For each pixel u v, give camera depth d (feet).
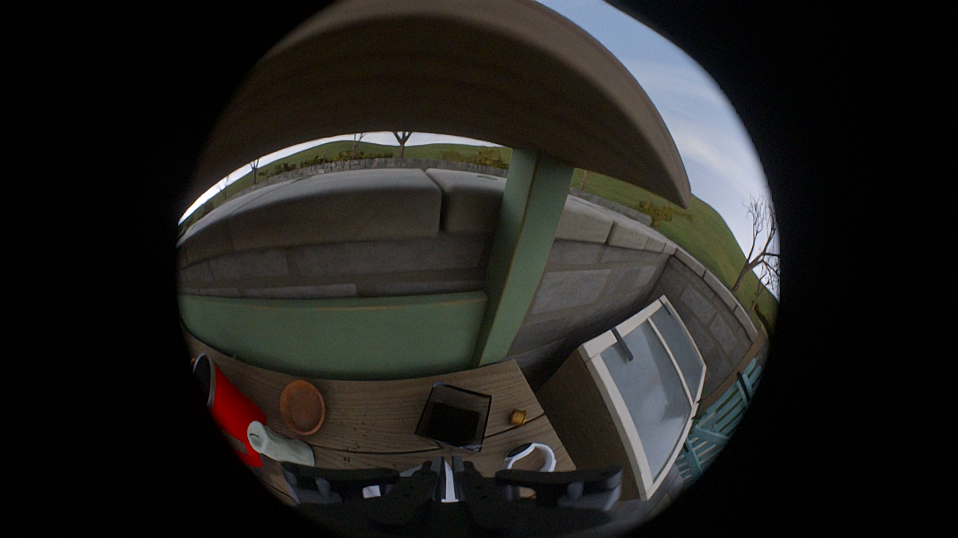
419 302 0.793
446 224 0.739
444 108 0.222
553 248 1.113
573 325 1.878
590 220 0.981
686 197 0.215
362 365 0.882
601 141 0.195
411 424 0.673
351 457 0.406
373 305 0.716
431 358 1.025
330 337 0.703
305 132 0.217
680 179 0.170
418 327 0.850
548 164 0.527
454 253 0.899
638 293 2.483
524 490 0.412
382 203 0.559
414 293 0.948
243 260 0.419
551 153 0.484
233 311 0.349
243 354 0.461
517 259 0.702
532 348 1.805
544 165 0.526
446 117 0.281
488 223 0.786
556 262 1.194
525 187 0.584
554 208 0.630
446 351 1.028
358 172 1.031
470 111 0.230
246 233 0.326
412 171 1.157
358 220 0.555
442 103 0.197
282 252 0.552
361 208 0.538
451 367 1.153
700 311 1.709
